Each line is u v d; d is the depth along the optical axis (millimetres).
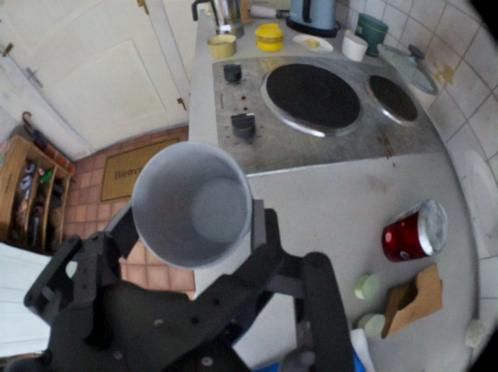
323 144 264
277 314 188
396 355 117
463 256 142
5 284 348
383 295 170
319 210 232
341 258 204
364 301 174
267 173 257
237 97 317
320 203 236
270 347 170
